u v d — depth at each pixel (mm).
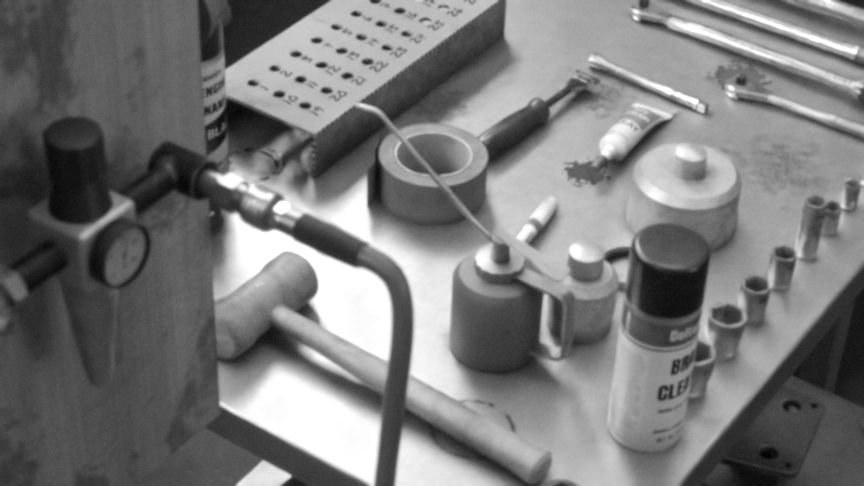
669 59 2046
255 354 1623
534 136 1914
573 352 1639
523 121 1894
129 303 1327
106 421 1362
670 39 2081
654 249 1434
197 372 1445
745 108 1970
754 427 2255
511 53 2046
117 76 1213
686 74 2022
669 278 1420
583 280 1619
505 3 2046
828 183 1862
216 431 1594
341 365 1584
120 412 1373
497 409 1575
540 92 1983
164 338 1385
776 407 2286
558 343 1648
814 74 1999
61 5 1138
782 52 2066
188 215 1348
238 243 1752
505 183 1845
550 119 1941
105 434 1367
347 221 1785
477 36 2019
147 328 1360
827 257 1763
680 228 1457
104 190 1139
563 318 1566
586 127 1931
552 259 1559
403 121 1929
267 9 3798
